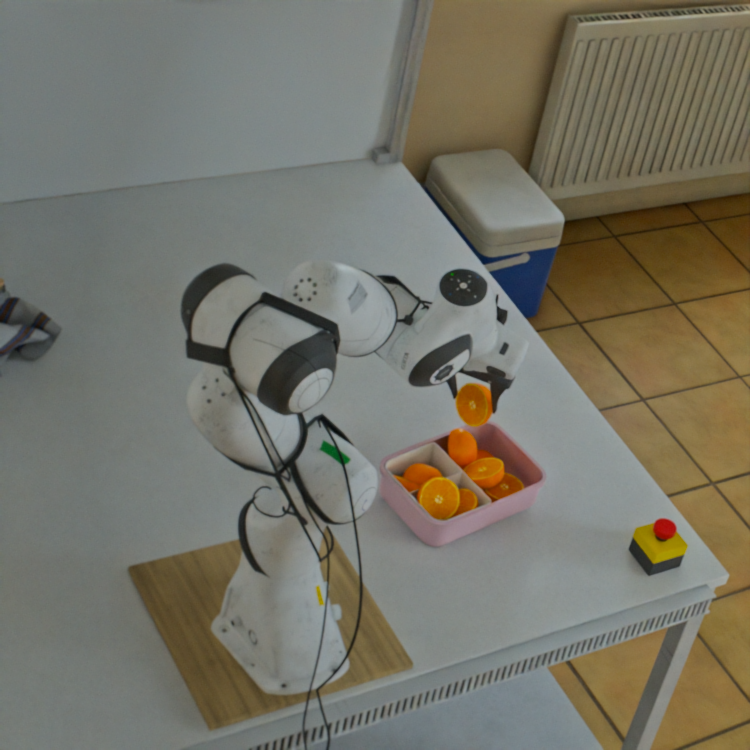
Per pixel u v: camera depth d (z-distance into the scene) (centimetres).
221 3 307.3
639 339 477.1
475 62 451.7
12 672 229.4
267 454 201.3
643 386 461.0
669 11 474.9
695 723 372.7
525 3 448.3
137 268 304.2
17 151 302.2
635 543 281.8
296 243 323.5
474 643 258.3
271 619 237.6
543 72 468.9
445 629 258.8
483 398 264.9
